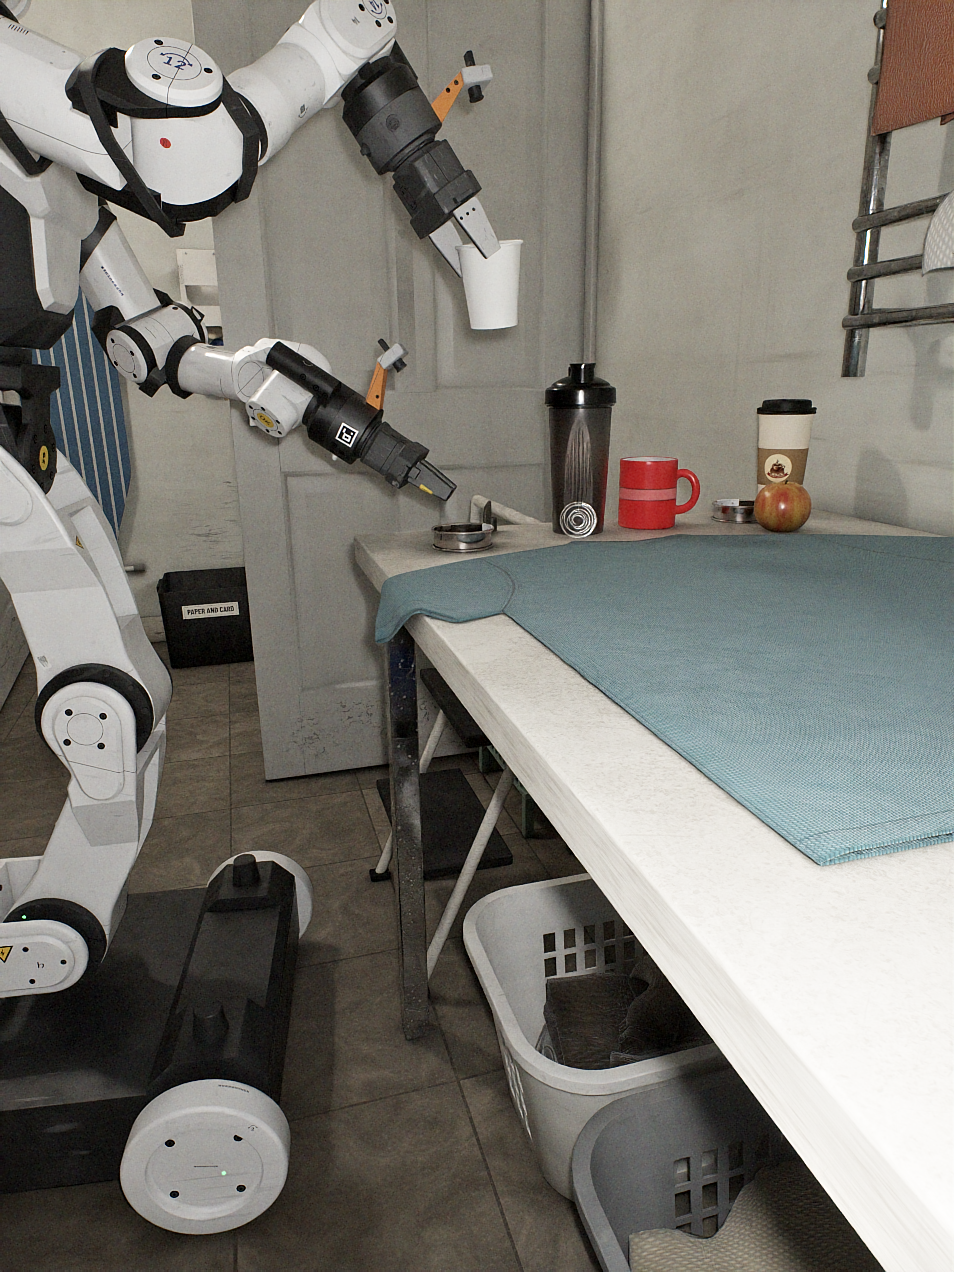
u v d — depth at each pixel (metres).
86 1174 1.064
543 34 1.922
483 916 1.234
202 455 3.337
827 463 1.310
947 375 1.077
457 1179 1.109
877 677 0.562
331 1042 1.343
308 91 0.807
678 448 1.742
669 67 1.640
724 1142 0.931
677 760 0.455
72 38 2.858
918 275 1.106
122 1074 1.072
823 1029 0.265
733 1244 0.856
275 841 1.939
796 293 1.342
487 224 0.921
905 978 0.287
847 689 0.541
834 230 1.247
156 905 1.422
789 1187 0.922
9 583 1.008
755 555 0.955
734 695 0.534
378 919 1.650
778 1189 0.921
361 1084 1.262
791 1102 0.264
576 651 0.626
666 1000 1.140
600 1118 0.880
